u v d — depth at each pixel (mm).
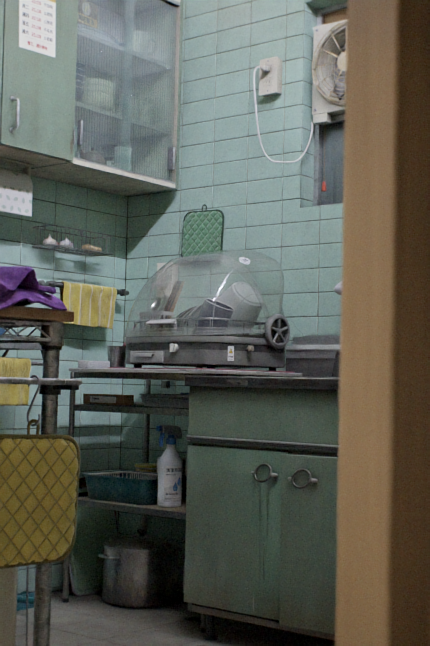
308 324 3489
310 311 3488
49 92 3344
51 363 1609
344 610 266
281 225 3585
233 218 3717
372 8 272
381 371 264
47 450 1538
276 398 2904
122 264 4019
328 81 3607
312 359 3429
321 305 3462
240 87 3732
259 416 2937
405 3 270
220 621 3315
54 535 1548
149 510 3325
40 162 3442
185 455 3790
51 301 1591
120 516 3973
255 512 2925
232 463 2986
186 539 3076
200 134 3837
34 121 3293
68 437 1573
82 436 3842
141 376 3381
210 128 3809
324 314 3452
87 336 3869
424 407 274
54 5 3366
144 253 3977
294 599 2795
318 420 2813
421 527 272
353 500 267
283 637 3129
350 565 266
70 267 3809
